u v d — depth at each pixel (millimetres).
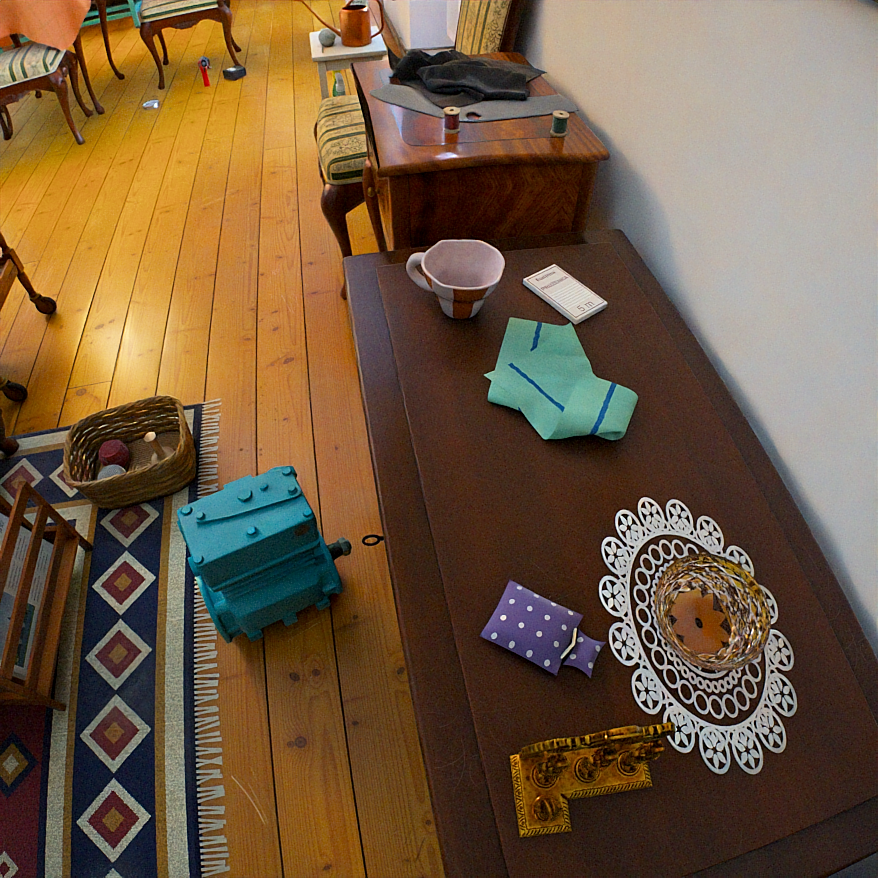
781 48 549
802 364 636
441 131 930
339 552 1143
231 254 1903
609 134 999
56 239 2008
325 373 1568
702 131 732
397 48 3180
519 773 452
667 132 817
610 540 590
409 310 800
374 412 700
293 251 1905
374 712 1052
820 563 576
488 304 809
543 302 812
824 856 406
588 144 911
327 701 1063
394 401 710
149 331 1678
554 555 582
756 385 730
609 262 872
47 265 1907
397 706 1060
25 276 1606
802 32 513
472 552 584
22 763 948
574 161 897
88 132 2605
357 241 1935
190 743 998
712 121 706
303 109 2628
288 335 1658
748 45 598
